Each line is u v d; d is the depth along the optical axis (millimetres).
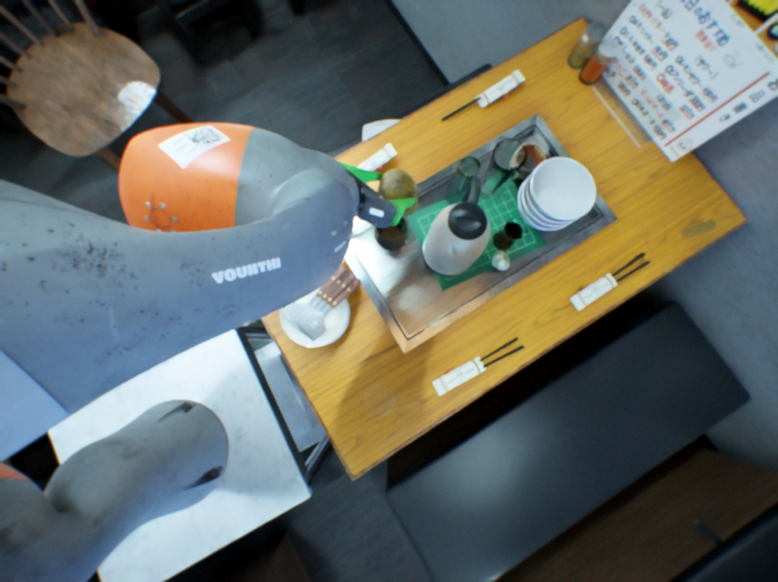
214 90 1607
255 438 702
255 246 188
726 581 922
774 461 1117
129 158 209
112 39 1121
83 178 1537
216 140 214
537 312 753
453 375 705
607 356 1010
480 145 812
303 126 1583
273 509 682
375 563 1308
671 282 1080
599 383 996
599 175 802
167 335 172
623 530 1179
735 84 646
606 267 769
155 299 158
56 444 699
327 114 1592
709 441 1335
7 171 1539
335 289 702
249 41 1647
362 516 1333
